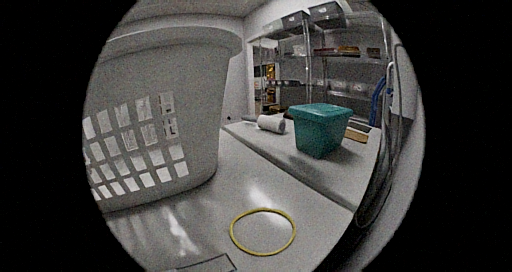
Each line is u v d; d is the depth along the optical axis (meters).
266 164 0.301
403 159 0.194
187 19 2.005
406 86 0.156
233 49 0.195
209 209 0.181
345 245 0.397
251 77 3.168
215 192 0.219
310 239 0.122
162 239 0.111
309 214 0.162
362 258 0.122
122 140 0.115
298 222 0.152
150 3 1.047
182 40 0.113
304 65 1.801
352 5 0.302
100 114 0.210
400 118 0.127
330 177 0.232
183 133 0.176
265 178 0.254
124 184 0.128
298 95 2.069
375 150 0.295
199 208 0.180
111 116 0.095
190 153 0.195
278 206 0.186
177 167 0.281
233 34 0.156
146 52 0.100
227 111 3.287
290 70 2.061
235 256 0.109
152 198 0.170
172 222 0.144
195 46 0.136
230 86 3.149
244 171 0.279
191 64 0.145
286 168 0.299
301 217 0.159
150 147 0.148
